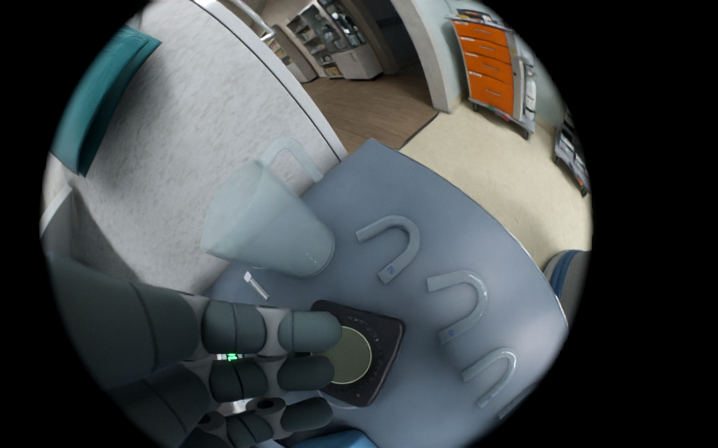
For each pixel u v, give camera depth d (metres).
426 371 0.092
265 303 0.221
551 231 0.309
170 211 0.198
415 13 0.389
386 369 0.101
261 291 0.232
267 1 1.329
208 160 0.188
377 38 1.370
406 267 0.153
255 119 0.184
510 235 0.097
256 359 0.073
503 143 0.683
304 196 0.277
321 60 2.635
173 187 0.182
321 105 2.380
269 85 0.163
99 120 0.051
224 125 0.172
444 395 0.067
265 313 0.073
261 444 0.091
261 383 0.060
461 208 0.142
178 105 0.126
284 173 0.250
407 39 1.457
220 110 0.157
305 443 0.072
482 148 0.796
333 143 0.253
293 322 0.075
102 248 0.143
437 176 0.172
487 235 0.115
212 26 0.077
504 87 0.414
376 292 0.157
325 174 0.281
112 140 0.091
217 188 0.217
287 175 0.254
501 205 0.618
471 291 0.106
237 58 0.123
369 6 0.964
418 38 0.611
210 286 0.314
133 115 0.096
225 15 0.072
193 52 0.092
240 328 0.060
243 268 0.278
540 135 0.398
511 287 0.079
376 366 0.106
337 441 0.063
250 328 0.063
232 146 0.193
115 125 0.084
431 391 0.077
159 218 0.193
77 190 0.070
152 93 0.096
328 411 0.058
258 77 0.150
